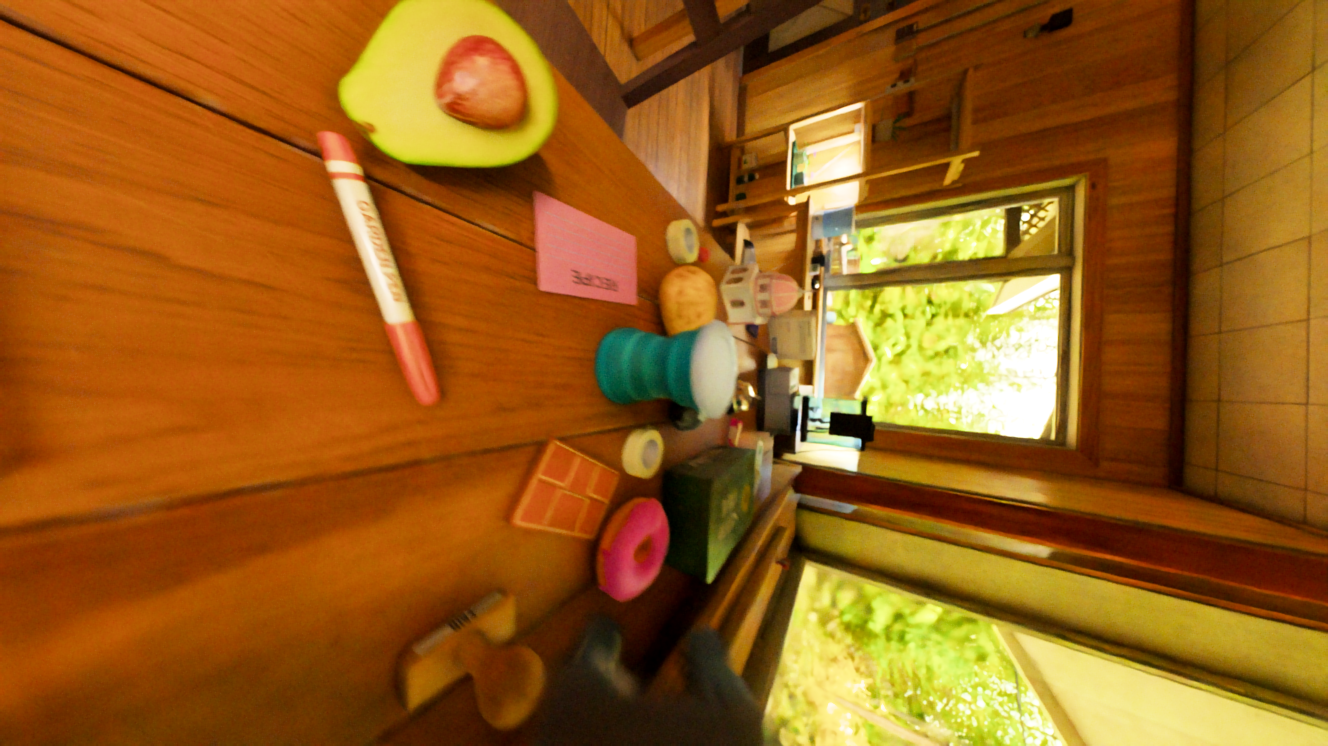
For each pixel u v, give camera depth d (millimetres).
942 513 800
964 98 1741
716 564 410
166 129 113
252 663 135
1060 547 688
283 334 138
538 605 261
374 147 161
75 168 100
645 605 403
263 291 133
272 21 132
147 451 112
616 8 1356
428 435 187
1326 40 1096
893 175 2134
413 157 161
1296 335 1134
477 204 206
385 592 173
